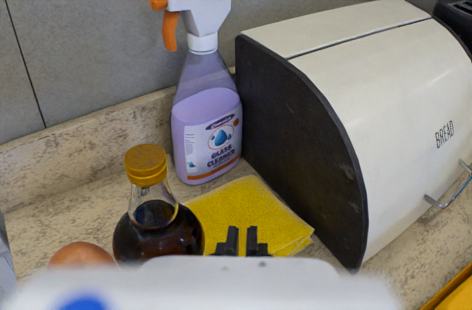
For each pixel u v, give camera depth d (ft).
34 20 1.428
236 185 1.584
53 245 1.606
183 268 0.198
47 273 0.214
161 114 1.796
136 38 1.623
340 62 1.284
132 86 1.748
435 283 1.088
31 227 1.702
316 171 1.305
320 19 1.545
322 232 1.373
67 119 1.723
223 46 1.800
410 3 1.676
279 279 0.175
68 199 1.805
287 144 1.433
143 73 1.731
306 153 1.331
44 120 1.684
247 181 1.600
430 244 1.234
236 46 1.538
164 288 0.178
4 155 1.618
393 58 1.300
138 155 0.997
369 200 1.130
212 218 1.490
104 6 1.496
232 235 0.797
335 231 1.288
